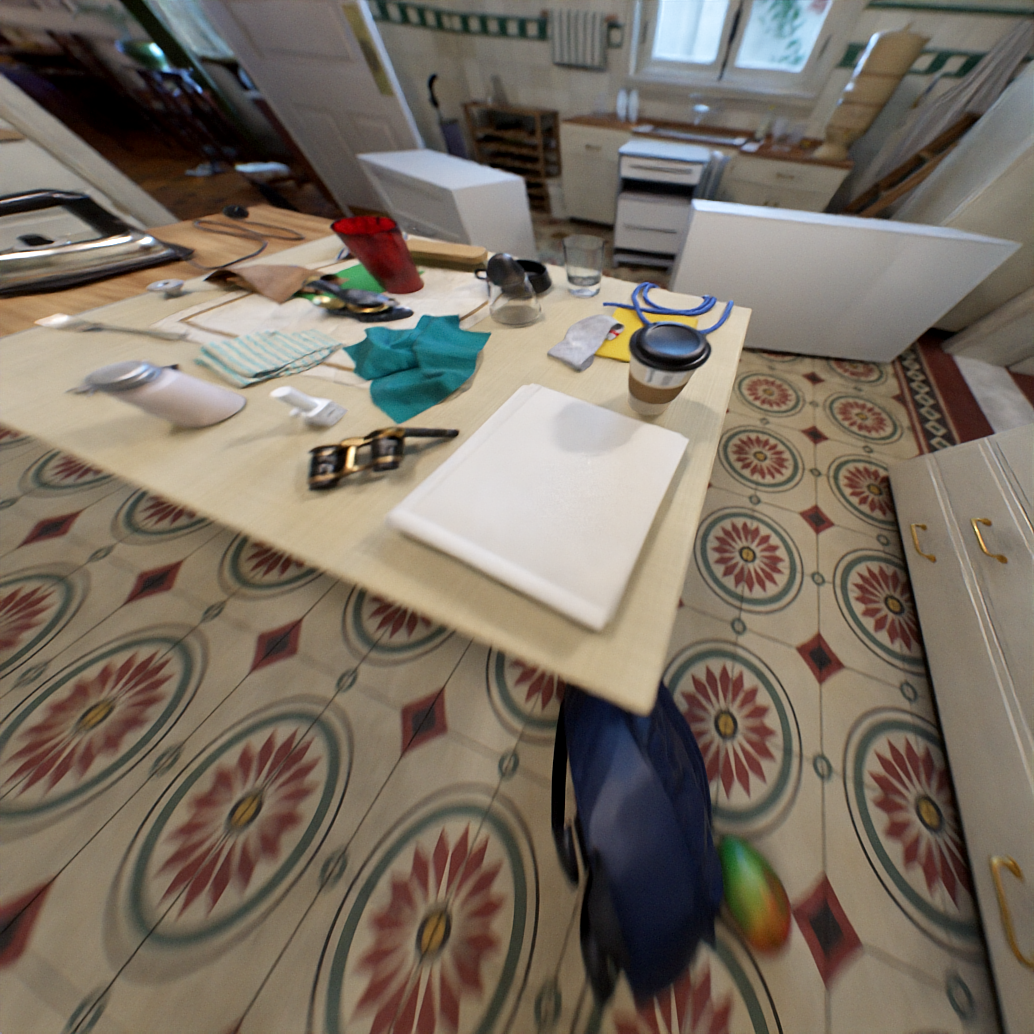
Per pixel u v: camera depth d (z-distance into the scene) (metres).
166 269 0.605
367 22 1.305
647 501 0.304
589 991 0.486
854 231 1.158
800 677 0.763
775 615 0.848
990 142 1.378
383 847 0.560
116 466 0.323
